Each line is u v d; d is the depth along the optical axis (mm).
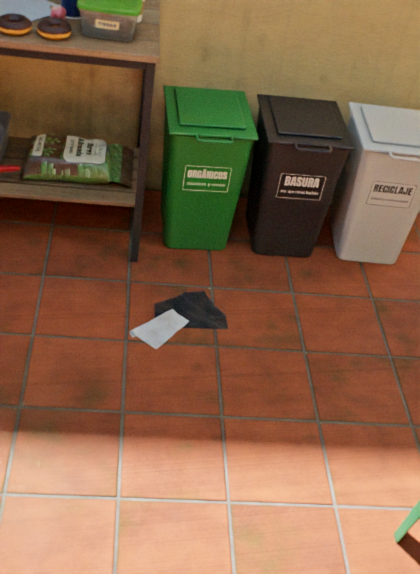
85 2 2325
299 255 2989
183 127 2611
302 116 2764
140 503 2070
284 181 2744
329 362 2576
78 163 2731
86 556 1933
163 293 2734
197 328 2619
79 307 2622
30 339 2480
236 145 2642
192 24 2781
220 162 2684
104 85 2916
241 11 2759
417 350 2678
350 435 2347
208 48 2842
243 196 3268
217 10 2753
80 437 2210
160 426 2278
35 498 2040
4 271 2713
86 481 2100
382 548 2062
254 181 2948
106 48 2326
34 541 1946
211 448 2241
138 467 2157
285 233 2910
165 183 2841
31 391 2315
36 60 2841
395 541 2081
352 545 2057
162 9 2741
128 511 2046
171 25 2780
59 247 2854
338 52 2876
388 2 2763
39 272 2732
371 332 2719
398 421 2416
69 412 2274
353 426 2376
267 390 2444
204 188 2752
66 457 2151
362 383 2522
